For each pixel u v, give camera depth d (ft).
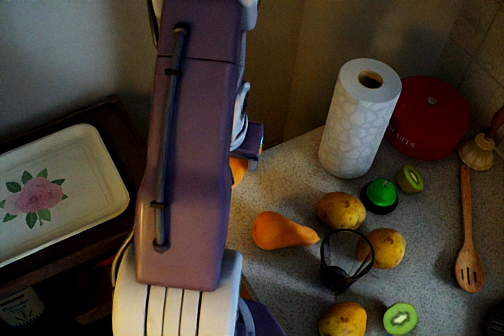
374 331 2.794
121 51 4.396
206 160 1.301
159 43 1.278
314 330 2.781
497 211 3.299
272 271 2.969
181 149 1.299
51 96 4.346
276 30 5.249
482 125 3.642
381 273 3.000
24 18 3.630
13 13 3.547
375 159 3.482
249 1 1.272
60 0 3.687
